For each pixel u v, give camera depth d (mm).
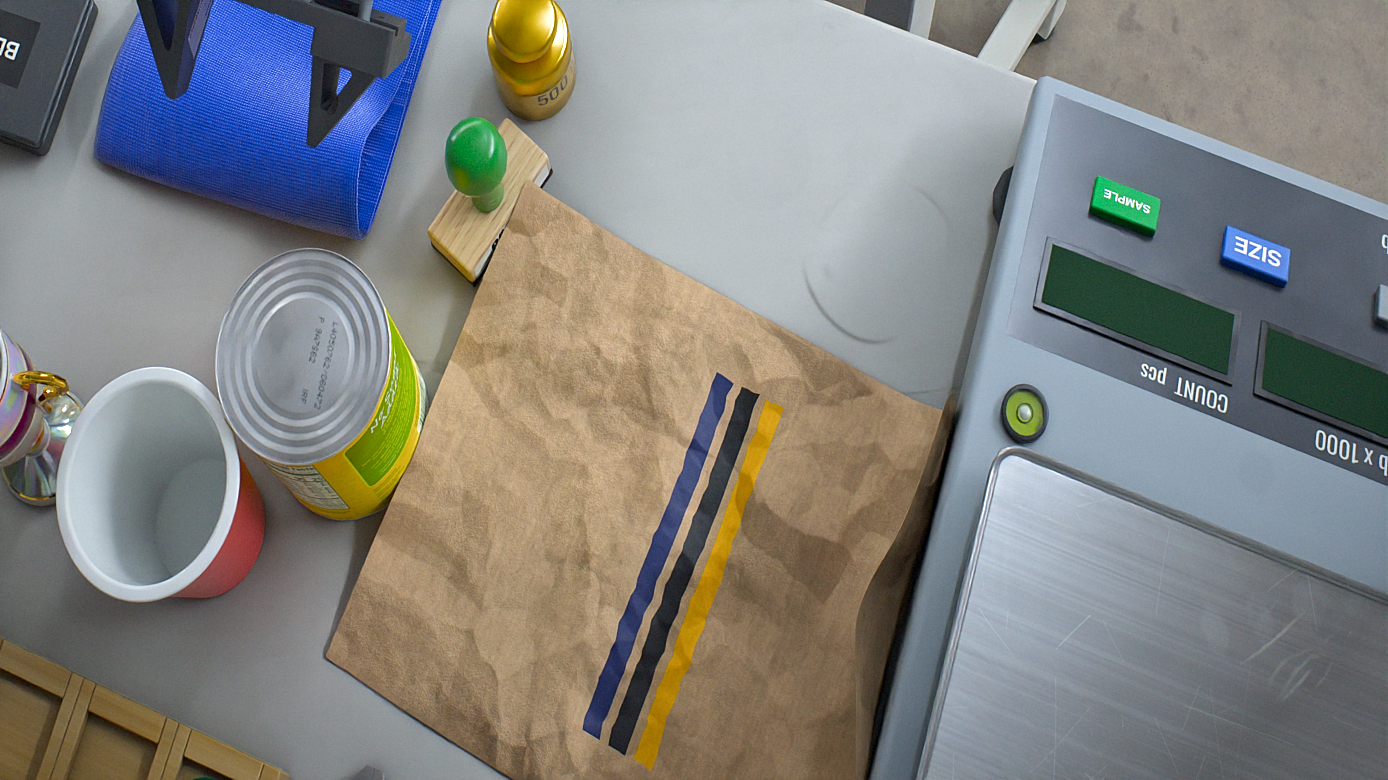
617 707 800
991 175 874
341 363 758
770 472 826
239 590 829
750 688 800
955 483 741
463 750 801
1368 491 731
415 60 903
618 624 807
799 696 800
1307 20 1850
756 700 798
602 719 799
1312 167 1799
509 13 852
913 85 892
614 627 807
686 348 848
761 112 891
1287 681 690
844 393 841
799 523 818
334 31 719
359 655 815
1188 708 689
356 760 802
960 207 870
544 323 858
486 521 830
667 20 910
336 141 864
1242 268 788
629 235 875
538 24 849
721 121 891
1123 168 818
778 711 797
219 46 897
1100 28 1859
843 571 816
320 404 753
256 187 873
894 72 894
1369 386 758
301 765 802
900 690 716
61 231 891
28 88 899
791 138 886
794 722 796
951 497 739
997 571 710
